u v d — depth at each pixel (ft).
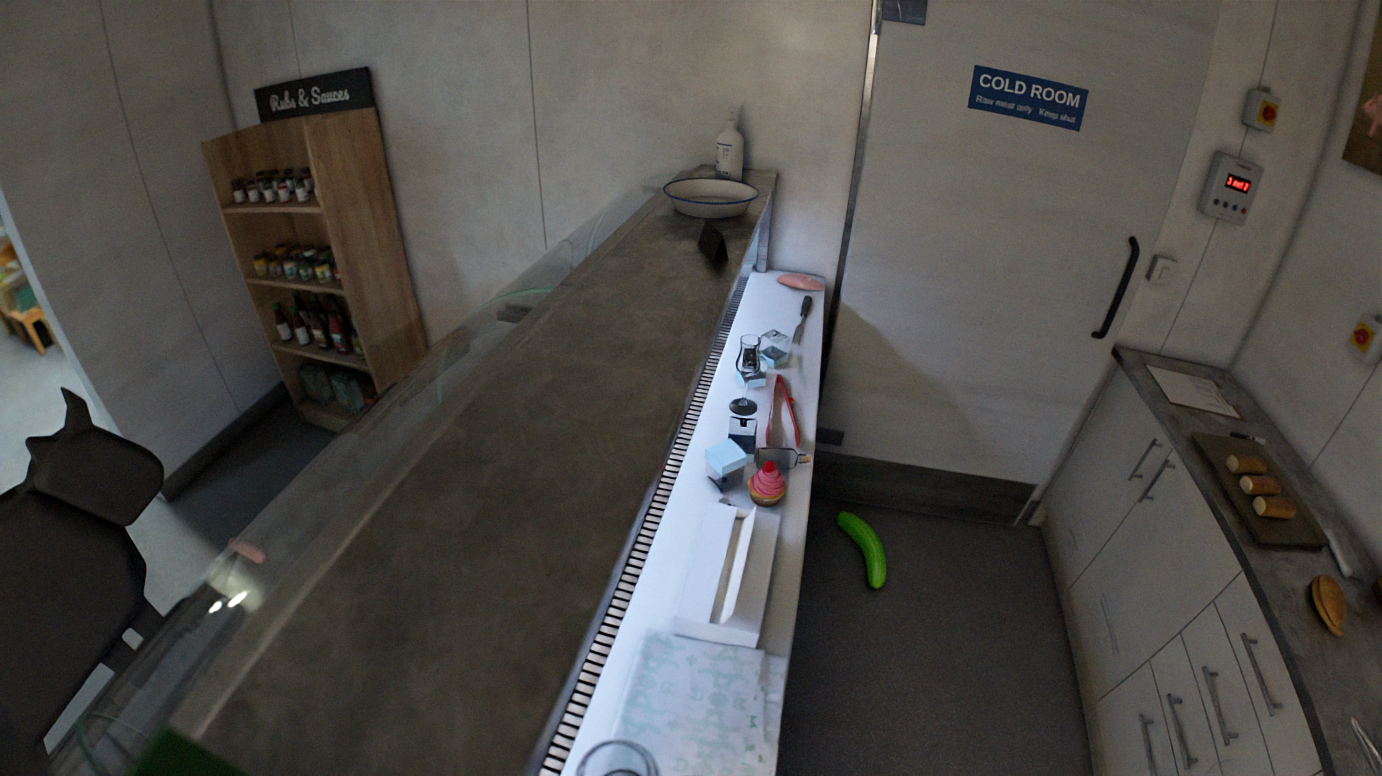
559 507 1.559
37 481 1.384
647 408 1.958
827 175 5.000
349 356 6.962
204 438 7.048
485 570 1.360
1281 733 1.704
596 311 2.575
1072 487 5.465
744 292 5.187
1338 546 2.241
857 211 4.875
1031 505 6.395
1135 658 3.501
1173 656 3.026
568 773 1.750
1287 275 3.578
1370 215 2.409
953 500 6.434
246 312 7.615
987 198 4.406
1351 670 1.540
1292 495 2.806
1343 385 2.759
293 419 8.254
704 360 2.298
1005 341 5.098
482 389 2.046
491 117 5.594
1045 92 3.719
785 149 4.978
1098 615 4.287
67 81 3.868
